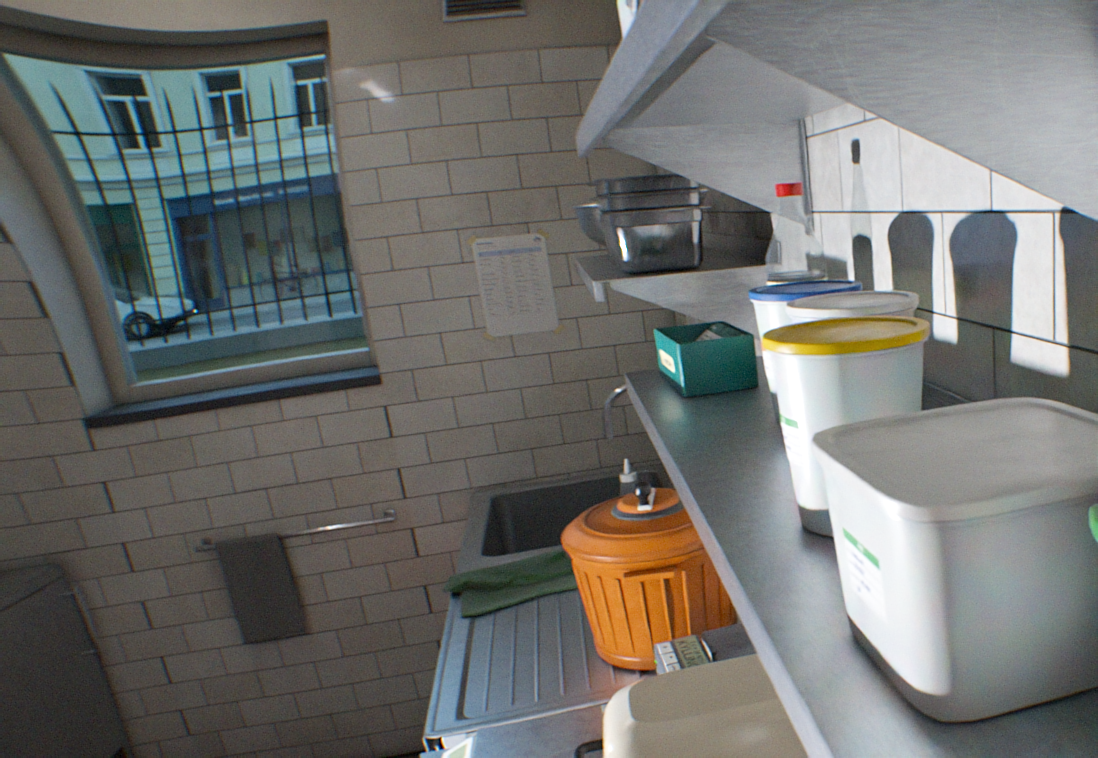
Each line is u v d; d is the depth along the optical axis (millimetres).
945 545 370
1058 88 512
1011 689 403
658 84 748
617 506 1676
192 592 2589
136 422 2425
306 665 2761
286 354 4403
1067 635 404
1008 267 743
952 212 832
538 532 2793
